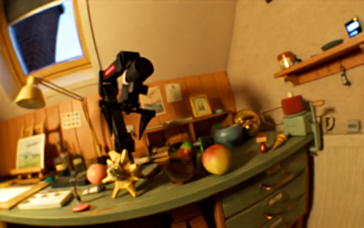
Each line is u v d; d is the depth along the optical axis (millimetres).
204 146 431
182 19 842
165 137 1045
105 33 743
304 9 443
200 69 1132
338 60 370
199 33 938
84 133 915
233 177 331
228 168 348
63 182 441
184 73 1110
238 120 689
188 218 351
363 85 291
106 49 806
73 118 905
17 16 518
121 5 673
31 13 549
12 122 750
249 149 510
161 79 1080
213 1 810
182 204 296
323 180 438
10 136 730
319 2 357
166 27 847
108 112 371
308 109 582
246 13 806
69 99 905
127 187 330
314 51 478
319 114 499
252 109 1015
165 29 853
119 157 382
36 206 245
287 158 416
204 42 994
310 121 420
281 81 717
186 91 1119
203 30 931
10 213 181
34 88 453
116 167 324
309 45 493
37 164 593
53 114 868
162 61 991
